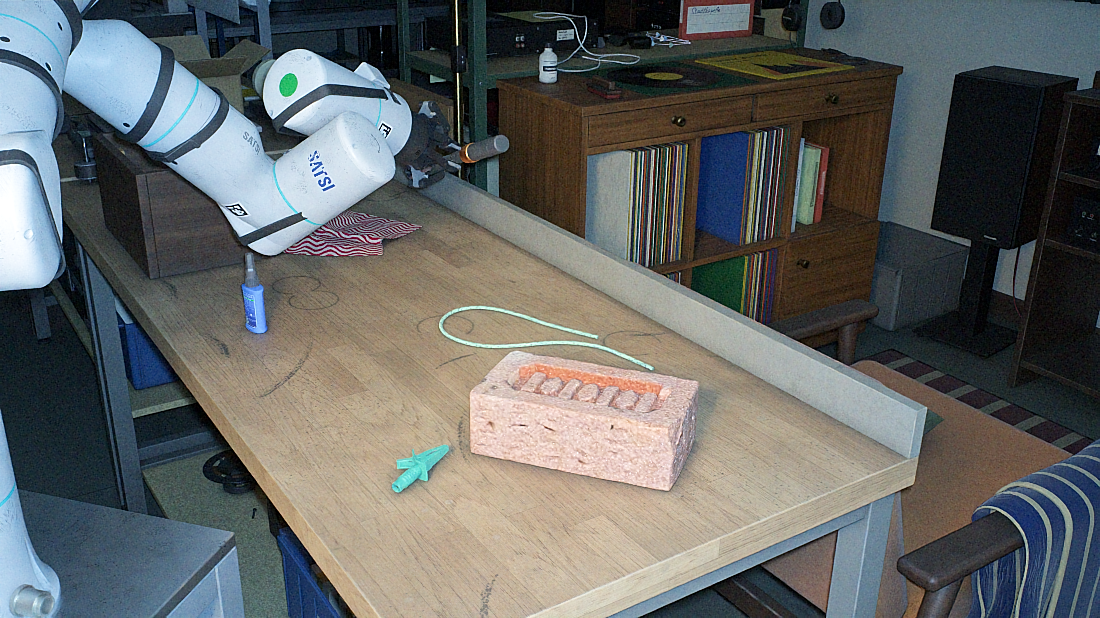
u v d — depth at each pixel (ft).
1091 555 5.029
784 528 3.527
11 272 2.585
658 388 3.797
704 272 10.296
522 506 3.499
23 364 10.344
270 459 3.750
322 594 5.581
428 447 3.842
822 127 10.781
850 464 3.773
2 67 2.860
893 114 12.488
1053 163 9.351
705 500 3.547
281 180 4.299
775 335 4.318
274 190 4.314
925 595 4.746
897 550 4.702
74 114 8.660
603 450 3.609
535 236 5.679
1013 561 5.208
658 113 8.510
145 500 7.807
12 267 2.573
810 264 10.091
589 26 10.162
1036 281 9.740
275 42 21.901
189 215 5.325
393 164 4.388
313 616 5.799
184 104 3.964
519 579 3.142
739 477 3.683
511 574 3.164
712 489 3.610
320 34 22.368
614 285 5.148
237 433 3.930
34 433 9.114
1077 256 9.995
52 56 3.072
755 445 3.887
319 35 22.364
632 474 3.606
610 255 5.171
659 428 3.506
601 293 5.239
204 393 4.255
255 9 9.101
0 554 2.925
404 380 4.334
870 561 3.946
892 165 12.650
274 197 4.317
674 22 13.276
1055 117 10.043
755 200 9.606
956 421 6.387
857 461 3.793
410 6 17.675
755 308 10.102
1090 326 10.586
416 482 3.625
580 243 5.331
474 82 9.068
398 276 5.415
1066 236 9.493
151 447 7.992
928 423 6.079
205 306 5.019
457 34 7.880
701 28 11.091
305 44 22.262
